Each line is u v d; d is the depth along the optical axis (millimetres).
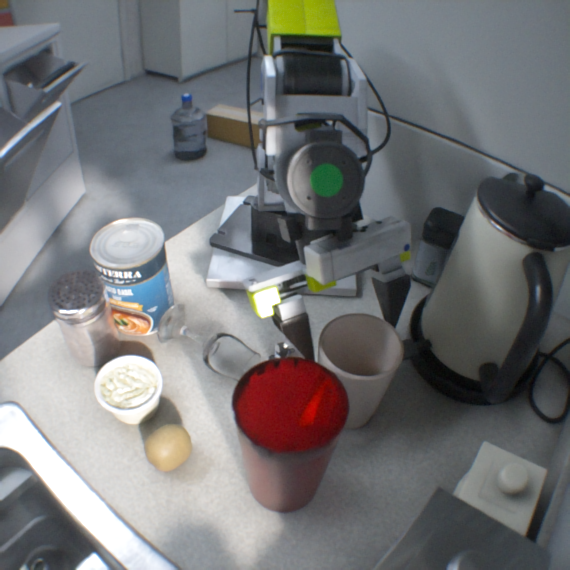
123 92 3504
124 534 396
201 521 418
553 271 417
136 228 560
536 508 398
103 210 2326
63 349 561
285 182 348
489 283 446
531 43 481
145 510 421
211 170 2612
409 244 407
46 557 501
